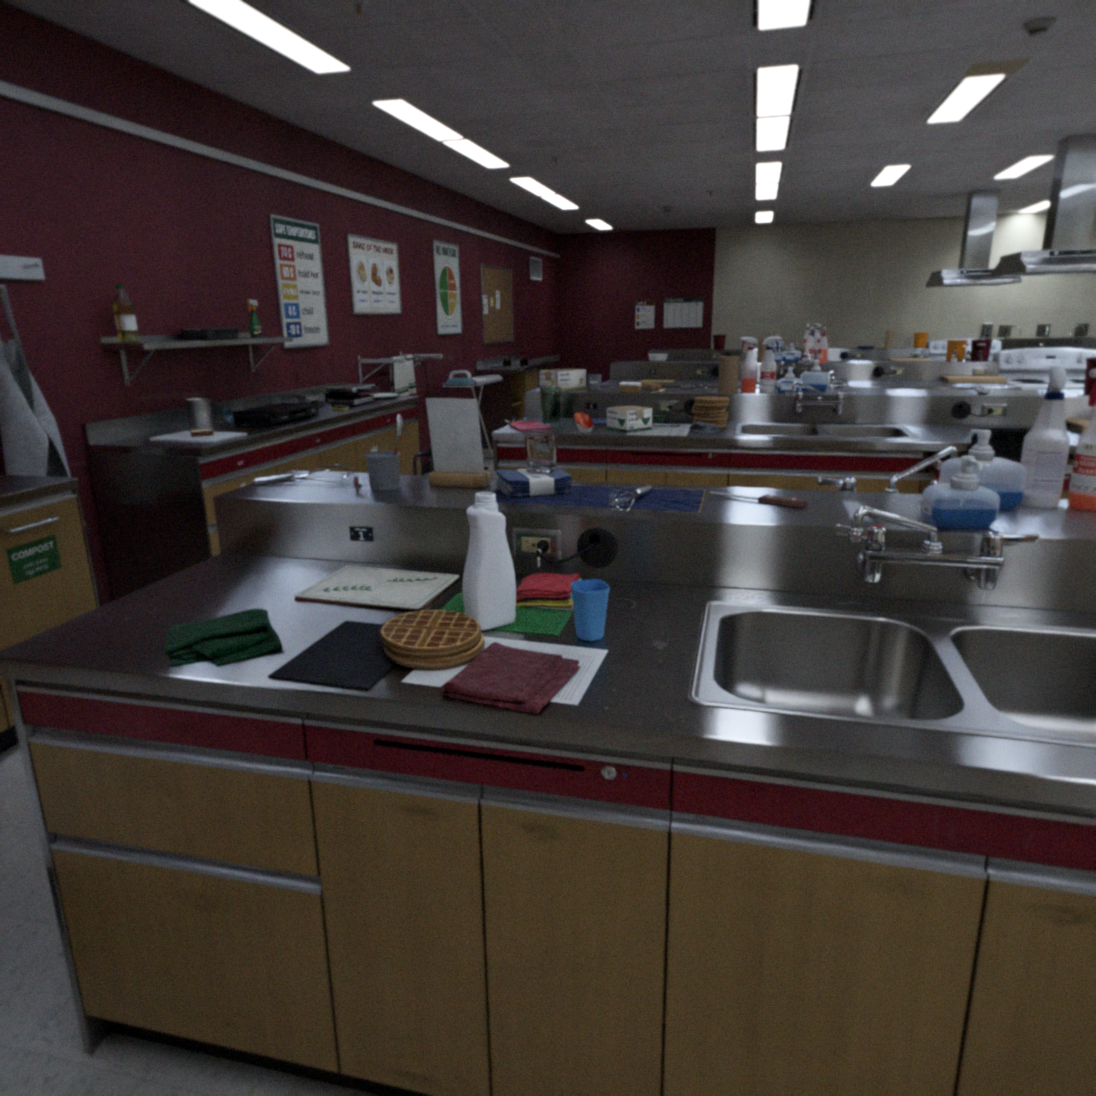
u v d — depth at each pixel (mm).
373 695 1226
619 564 1736
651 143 6014
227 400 4781
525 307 10847
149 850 1483
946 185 8307
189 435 3968
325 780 1313
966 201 9559
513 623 1500
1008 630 1454
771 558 1649
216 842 1412
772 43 3853
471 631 1377
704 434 3865
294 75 4256
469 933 1325
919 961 1133
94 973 1590
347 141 5826
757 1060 1249
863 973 1160
